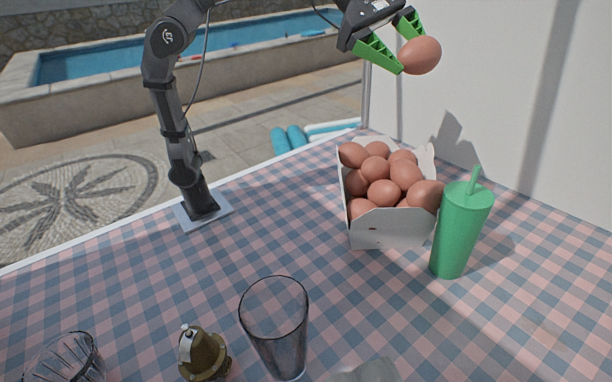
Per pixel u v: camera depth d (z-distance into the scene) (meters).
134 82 3.396
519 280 0.542
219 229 0.707
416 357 0.450
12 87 3.225
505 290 0.528
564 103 0.595
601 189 0.602
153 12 6.370
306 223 0.703
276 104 3.594
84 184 2.427
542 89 0.616
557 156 0.641
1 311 0.566
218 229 0.708
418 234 0.587
